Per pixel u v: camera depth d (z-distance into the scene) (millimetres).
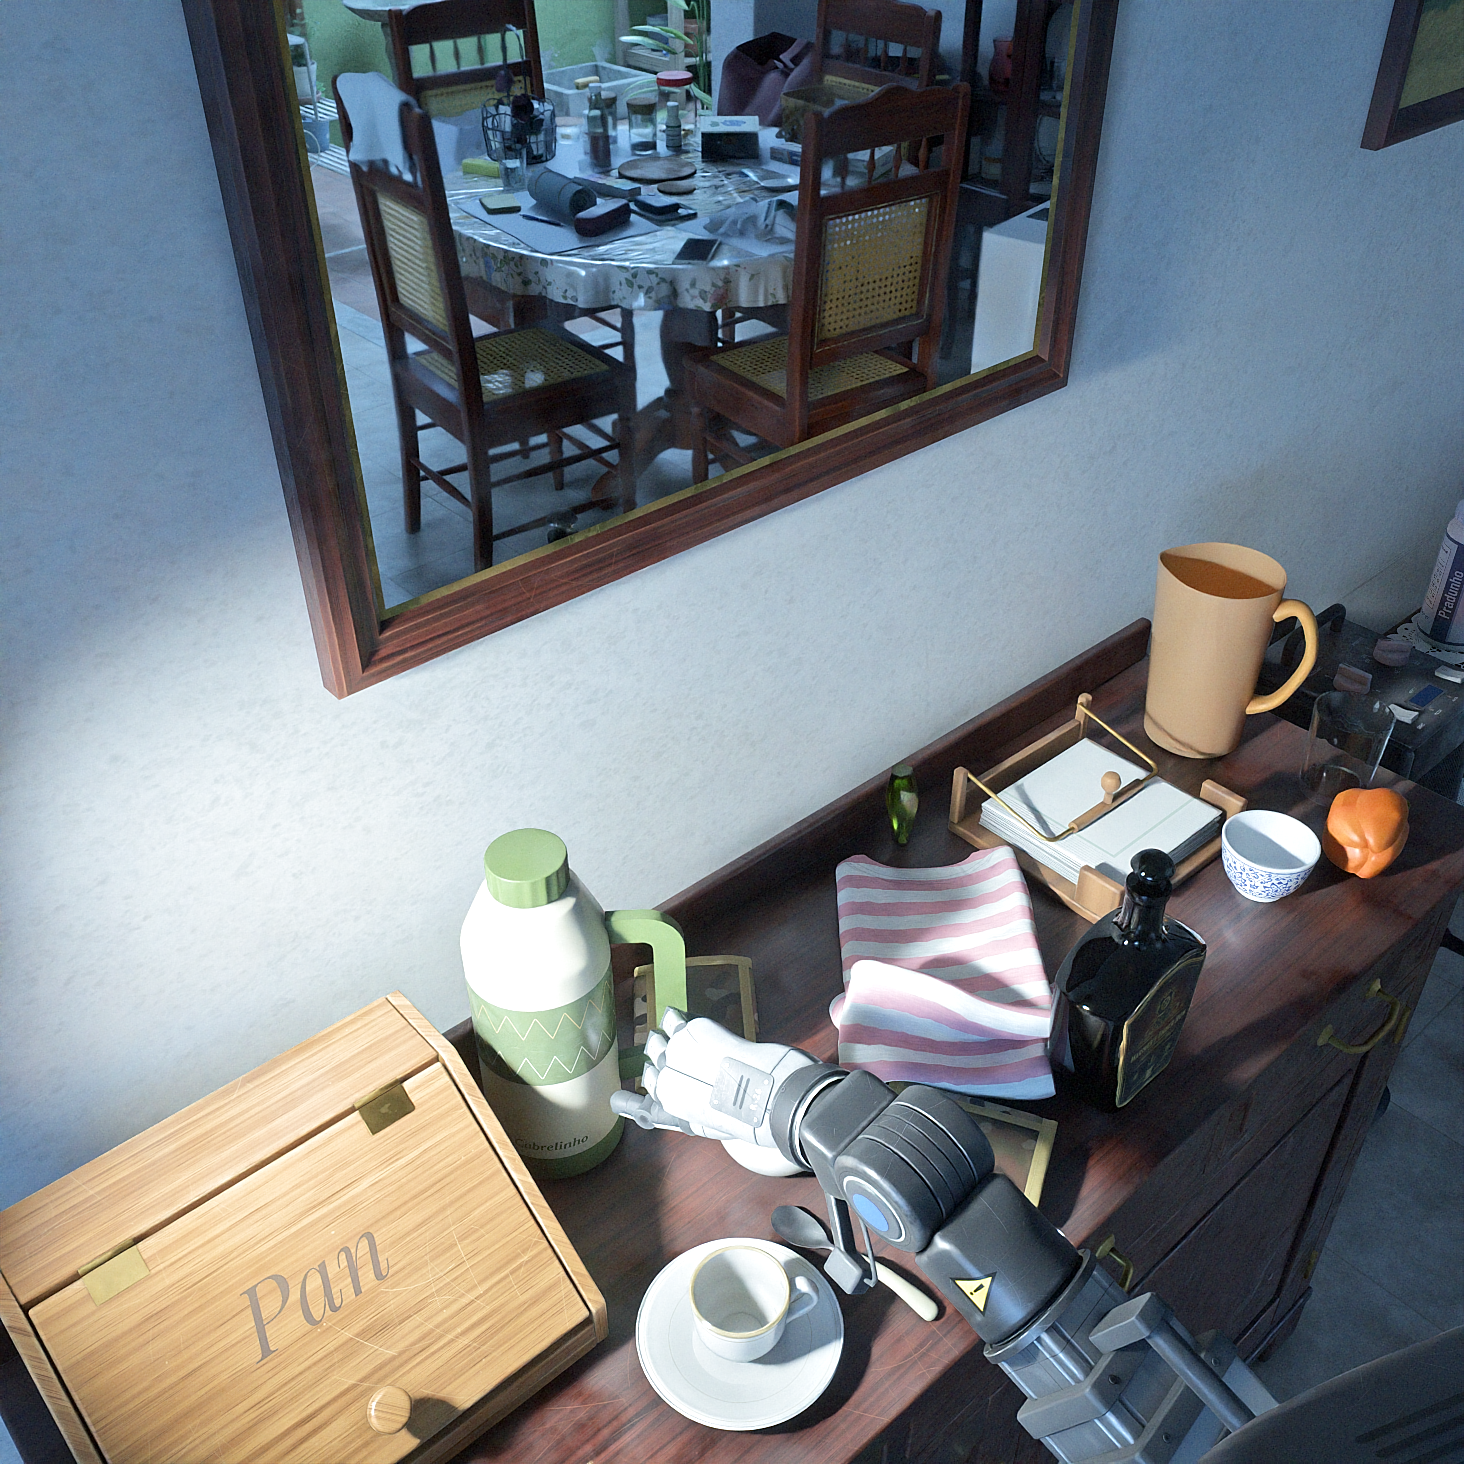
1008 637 1491
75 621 805
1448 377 1974
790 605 1227
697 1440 923
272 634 895
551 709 1088
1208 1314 1532
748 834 1333
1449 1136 2162
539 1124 1046
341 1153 923
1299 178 1481
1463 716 1745
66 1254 852
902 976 1156
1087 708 1465
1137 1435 758
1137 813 1366
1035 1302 789
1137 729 1539
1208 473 1629
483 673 1026
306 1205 903
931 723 1464
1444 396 1994
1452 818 1417
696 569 1128
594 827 1182
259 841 958
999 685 1522
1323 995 1229
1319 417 1758
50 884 867
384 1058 971
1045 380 1288
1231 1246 1465
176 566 832
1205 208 1388
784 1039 1193
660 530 1051
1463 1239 2020
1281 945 1277
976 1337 979
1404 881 1344
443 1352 901
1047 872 1339
